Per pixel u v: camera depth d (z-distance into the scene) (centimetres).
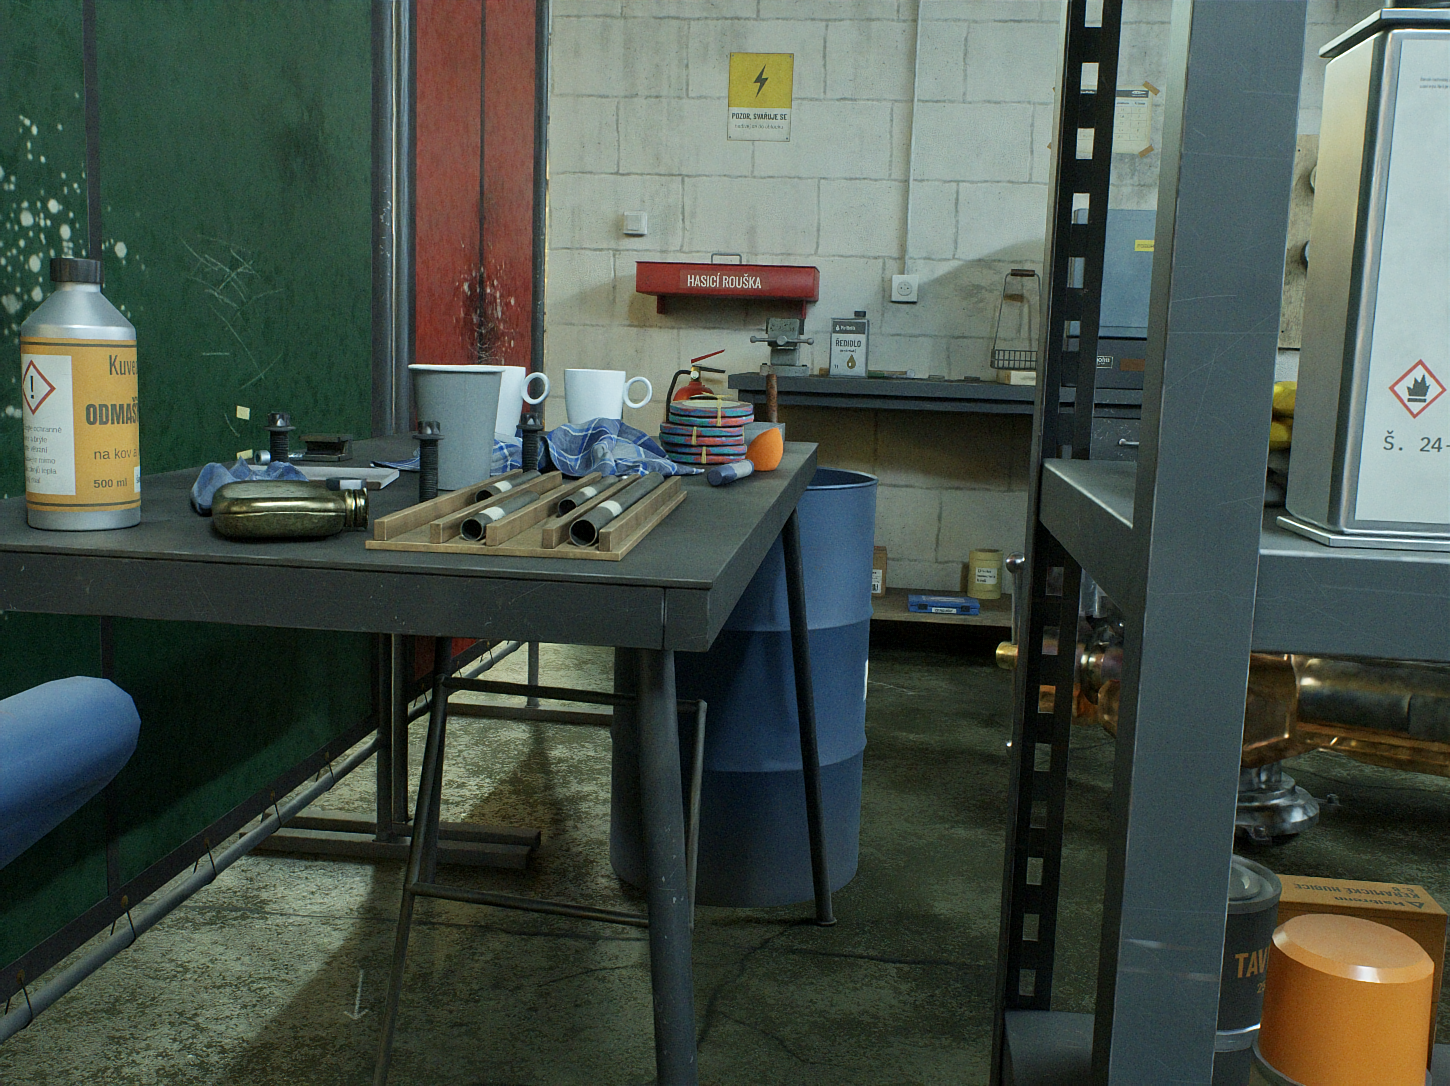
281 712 205.3
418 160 252.6
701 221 459.3
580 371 182.0
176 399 170.3
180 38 167.0
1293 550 46.6
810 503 227.4
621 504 103.8
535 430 132.8
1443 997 210.4
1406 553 46.7
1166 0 433.7
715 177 456.8
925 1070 183.6
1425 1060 52.8
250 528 91.2
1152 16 434.8
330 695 223.6
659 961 88.8
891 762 321.0
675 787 89.5
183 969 205.0
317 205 208.9
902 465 462.7
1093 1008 202.8
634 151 458.7
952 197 449.2
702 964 212.7
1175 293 45.5
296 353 204.2
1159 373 46.5
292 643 207.9
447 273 270.6
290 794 284.0
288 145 197.7
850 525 233.6
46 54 141.0
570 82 458.0
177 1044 183.5
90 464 94.4
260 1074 176.8
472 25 276.8
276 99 193.4
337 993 199.2
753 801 232.3
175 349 169.5
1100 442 395.3
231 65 180.0
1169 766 47.6
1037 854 89.1
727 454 166.7
